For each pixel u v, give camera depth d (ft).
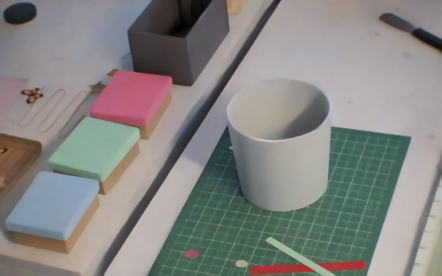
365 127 4.410
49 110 4.702
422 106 4.482
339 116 4.481
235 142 3.948
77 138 4.334
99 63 4.943
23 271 4.053
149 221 4.100
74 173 4.218
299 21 5.055
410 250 3.856
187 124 4.606
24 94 4.799
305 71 4.745
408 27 4.913
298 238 3.942
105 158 4.221
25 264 4.020
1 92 4.841
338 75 4.701
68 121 4.623
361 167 4.209
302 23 5.040
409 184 4.123
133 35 4.663
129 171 4.336
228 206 4.108
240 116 4.107
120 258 3.962
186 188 4.225
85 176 4.200
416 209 4.014
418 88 4.578
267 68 4.789
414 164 4.208
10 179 4.357
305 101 4.116
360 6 5.109
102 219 4.133
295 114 4.175
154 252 3.970
